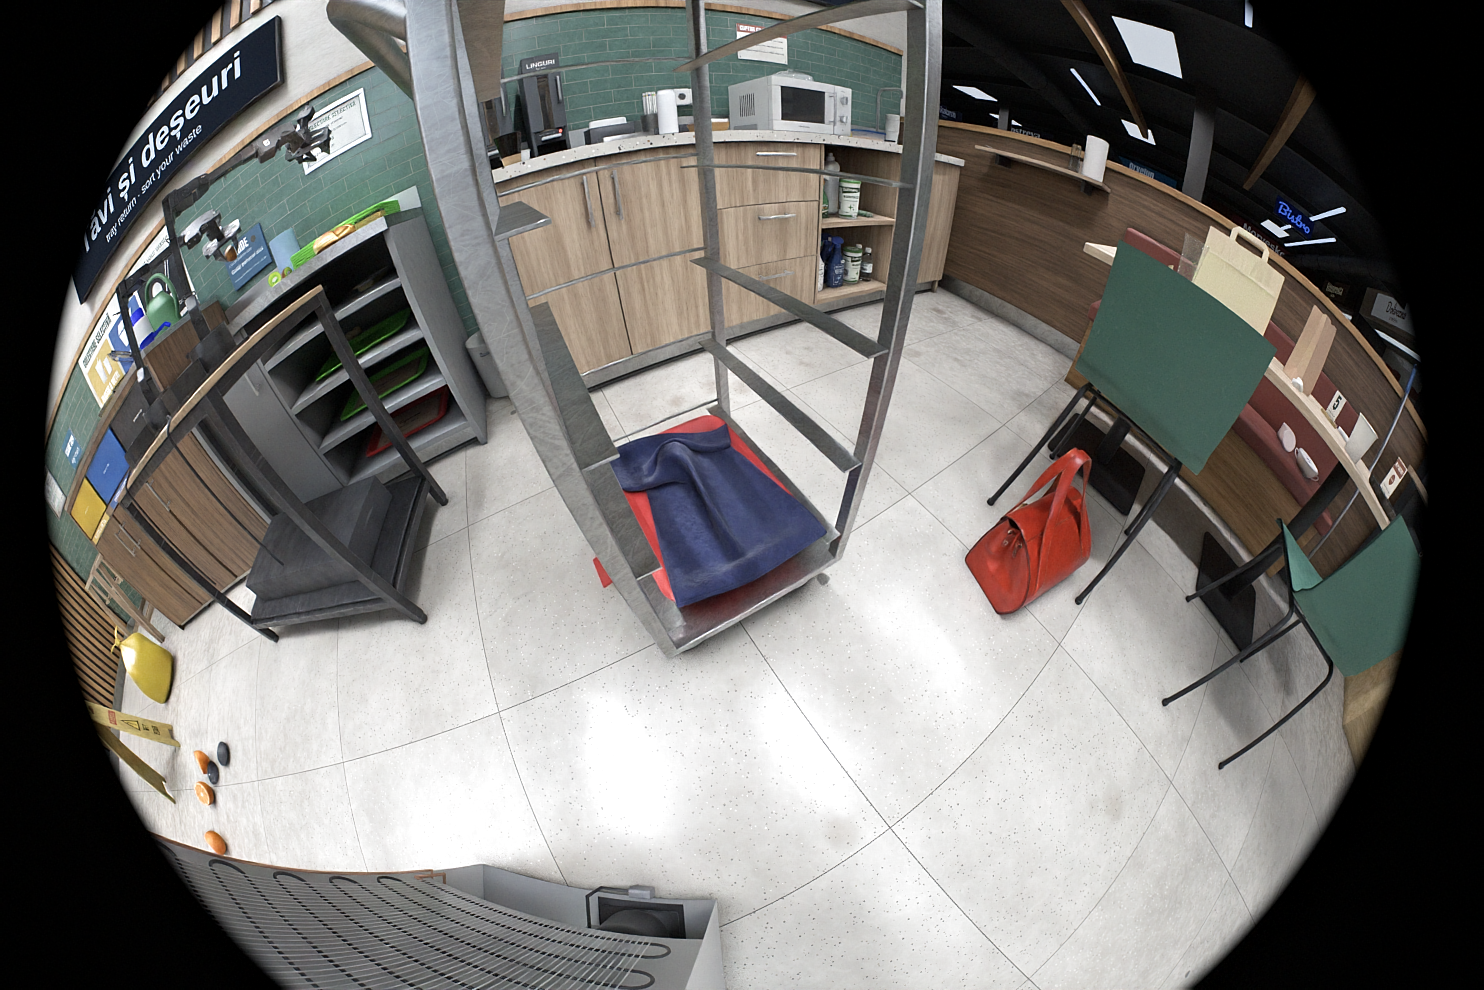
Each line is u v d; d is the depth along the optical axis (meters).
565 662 0.743
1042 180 1.256
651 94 1.096
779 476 0.795
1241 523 0.684
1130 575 0.750
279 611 0.579
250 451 0.316
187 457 0.401
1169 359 0.407
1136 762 0.399
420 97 0.085
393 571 0.725
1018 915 0.257
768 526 0.718
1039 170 1.235
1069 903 0.225
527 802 0.513
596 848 0.464
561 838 0.469
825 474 1.104
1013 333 1.787
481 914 0.198
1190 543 0.762
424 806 0.449
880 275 1.882
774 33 0.258
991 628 0.739
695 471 0.770
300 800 0.305
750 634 0.790
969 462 1.110
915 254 0.331
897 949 0.279
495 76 0.240
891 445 1.176
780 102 1.118
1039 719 0.564
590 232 1.030
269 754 0.346
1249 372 0.243
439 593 0.847
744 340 1.680
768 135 1.046
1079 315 1.468
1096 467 1.038
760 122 1.225
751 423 1.274
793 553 0.664
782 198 1.270
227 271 0.476
